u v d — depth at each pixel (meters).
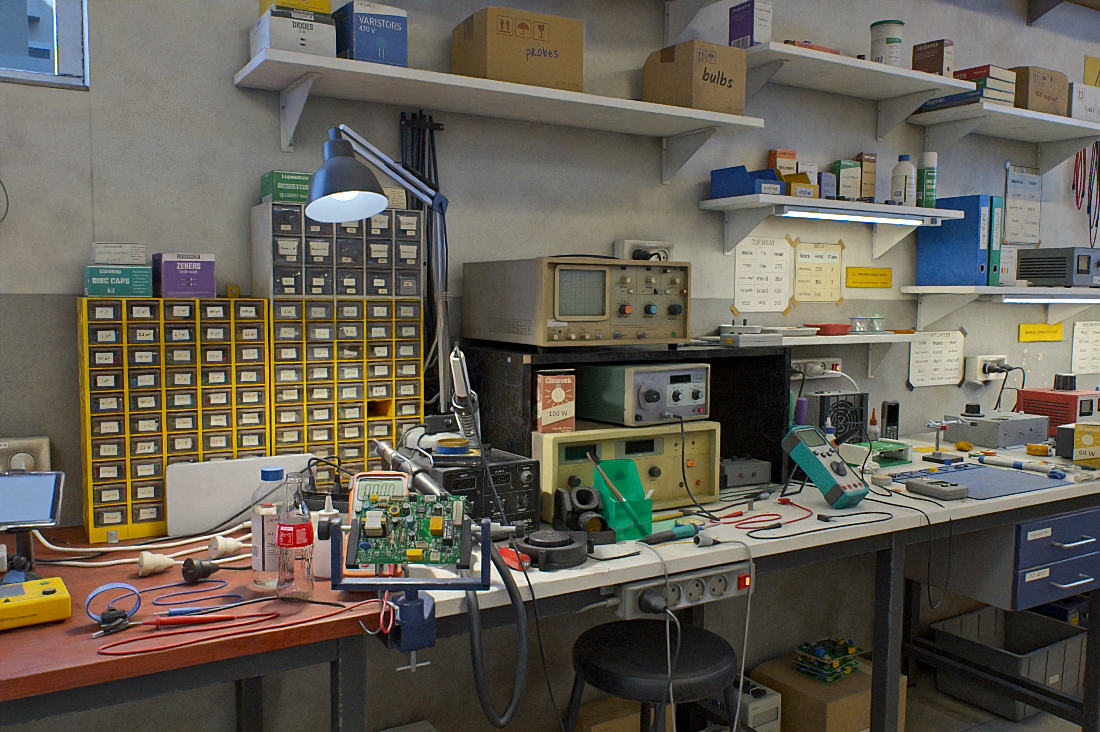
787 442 1.903
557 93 1.836
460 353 1.464
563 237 2.148
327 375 1.731
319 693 1.919
